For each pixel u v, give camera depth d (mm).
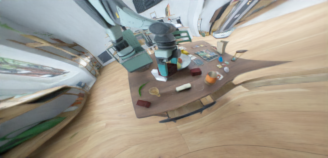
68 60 1659
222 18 2236
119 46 562
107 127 1138
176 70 389
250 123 708
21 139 1281
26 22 1640
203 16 2196
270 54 1235
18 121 1413
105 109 1496
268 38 1543
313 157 627
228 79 487
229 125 718
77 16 1575
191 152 675
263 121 711
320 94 812
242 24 2462
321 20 1503
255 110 759
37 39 1374
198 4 1733
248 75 1042
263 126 694
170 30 194
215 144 668
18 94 1430
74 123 1456
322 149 642
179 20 1928
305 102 779
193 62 725
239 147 646
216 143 670
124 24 208
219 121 764
